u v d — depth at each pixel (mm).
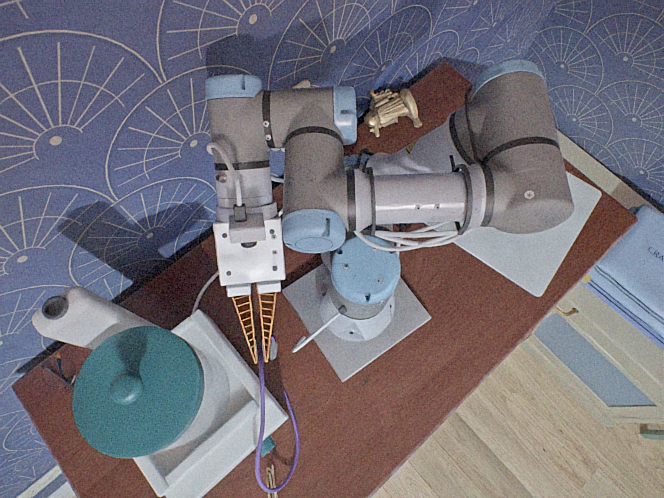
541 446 1586
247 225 433
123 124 510
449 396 708
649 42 1125
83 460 670
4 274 554
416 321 735
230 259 497
